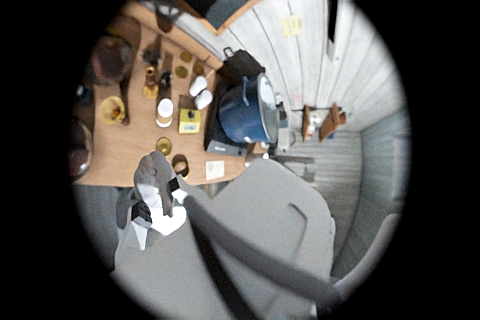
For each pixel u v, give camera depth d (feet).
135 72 0.378
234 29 0.641
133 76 0.374
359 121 1.332
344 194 2.053
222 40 0.801
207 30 0.623
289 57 0.906
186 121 0.927
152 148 0.688
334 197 2.386
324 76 0.917
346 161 2.238
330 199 2.506
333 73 0.753
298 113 2.516
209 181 1.365
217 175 1.503
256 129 1.006
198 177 1.203
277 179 0.179
